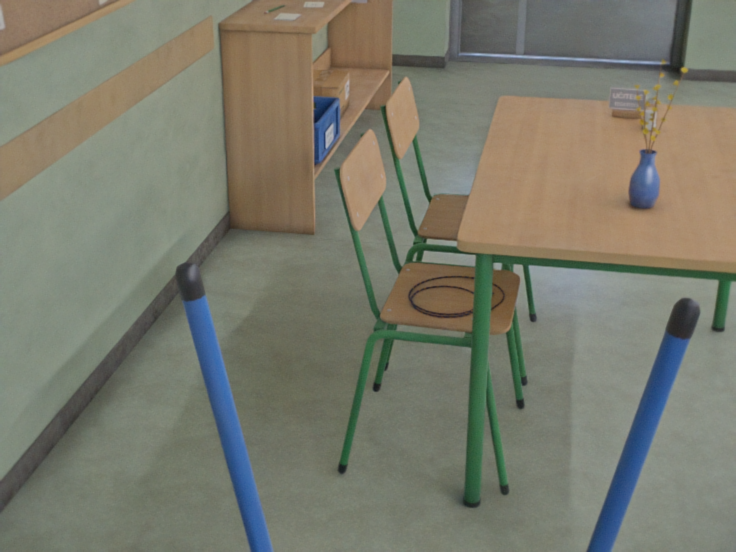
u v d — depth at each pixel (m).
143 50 3.330
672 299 3.763
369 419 3.056
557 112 3.278
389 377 3.269
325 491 2.749
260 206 4.267
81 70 2.921
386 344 3.112
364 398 3.159
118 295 3.292
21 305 2.697
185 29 3.673
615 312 3.670
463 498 2.703
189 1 3.690
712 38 6.344
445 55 6.706
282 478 2.799
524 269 3.525
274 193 4.234
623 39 6.783
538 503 2.708
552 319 3.621
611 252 2.322
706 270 2.297
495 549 2.547
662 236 2.402
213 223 4.137
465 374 3.288
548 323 3.595
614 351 3.423
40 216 2.758
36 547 2.546
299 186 4.203
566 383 3.242
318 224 4.374
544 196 2.626
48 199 2.794
